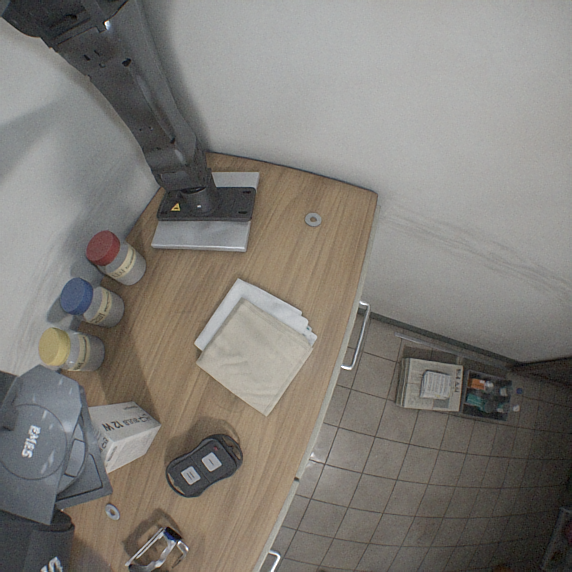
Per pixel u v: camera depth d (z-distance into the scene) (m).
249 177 0.444
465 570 0.618
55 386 0.085
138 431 0.241
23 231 0.211
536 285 0.469
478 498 0.815
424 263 0.619
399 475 0.918
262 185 0.453
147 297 0.369
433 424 1.006
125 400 0.307
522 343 0.802
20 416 0.063
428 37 0.177
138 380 0.320
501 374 1.078
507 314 0.659
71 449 0.080
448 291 0.696
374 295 0.943
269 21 0.219
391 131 0.327
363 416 1.039
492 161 0.284
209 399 0.315
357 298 0.382
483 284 0.581
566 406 0.946
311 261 0.393
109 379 0.318
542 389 1.016
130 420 0.253
